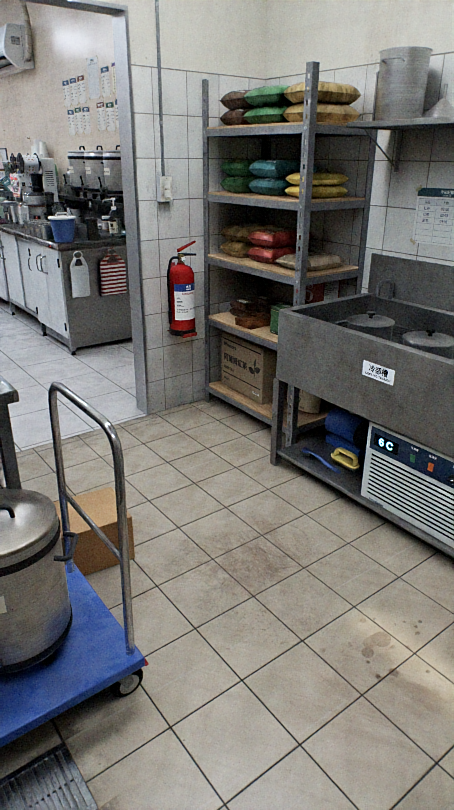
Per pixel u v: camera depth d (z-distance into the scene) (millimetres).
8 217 5386
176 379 3433
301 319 2429
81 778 1406
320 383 2428
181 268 3035
